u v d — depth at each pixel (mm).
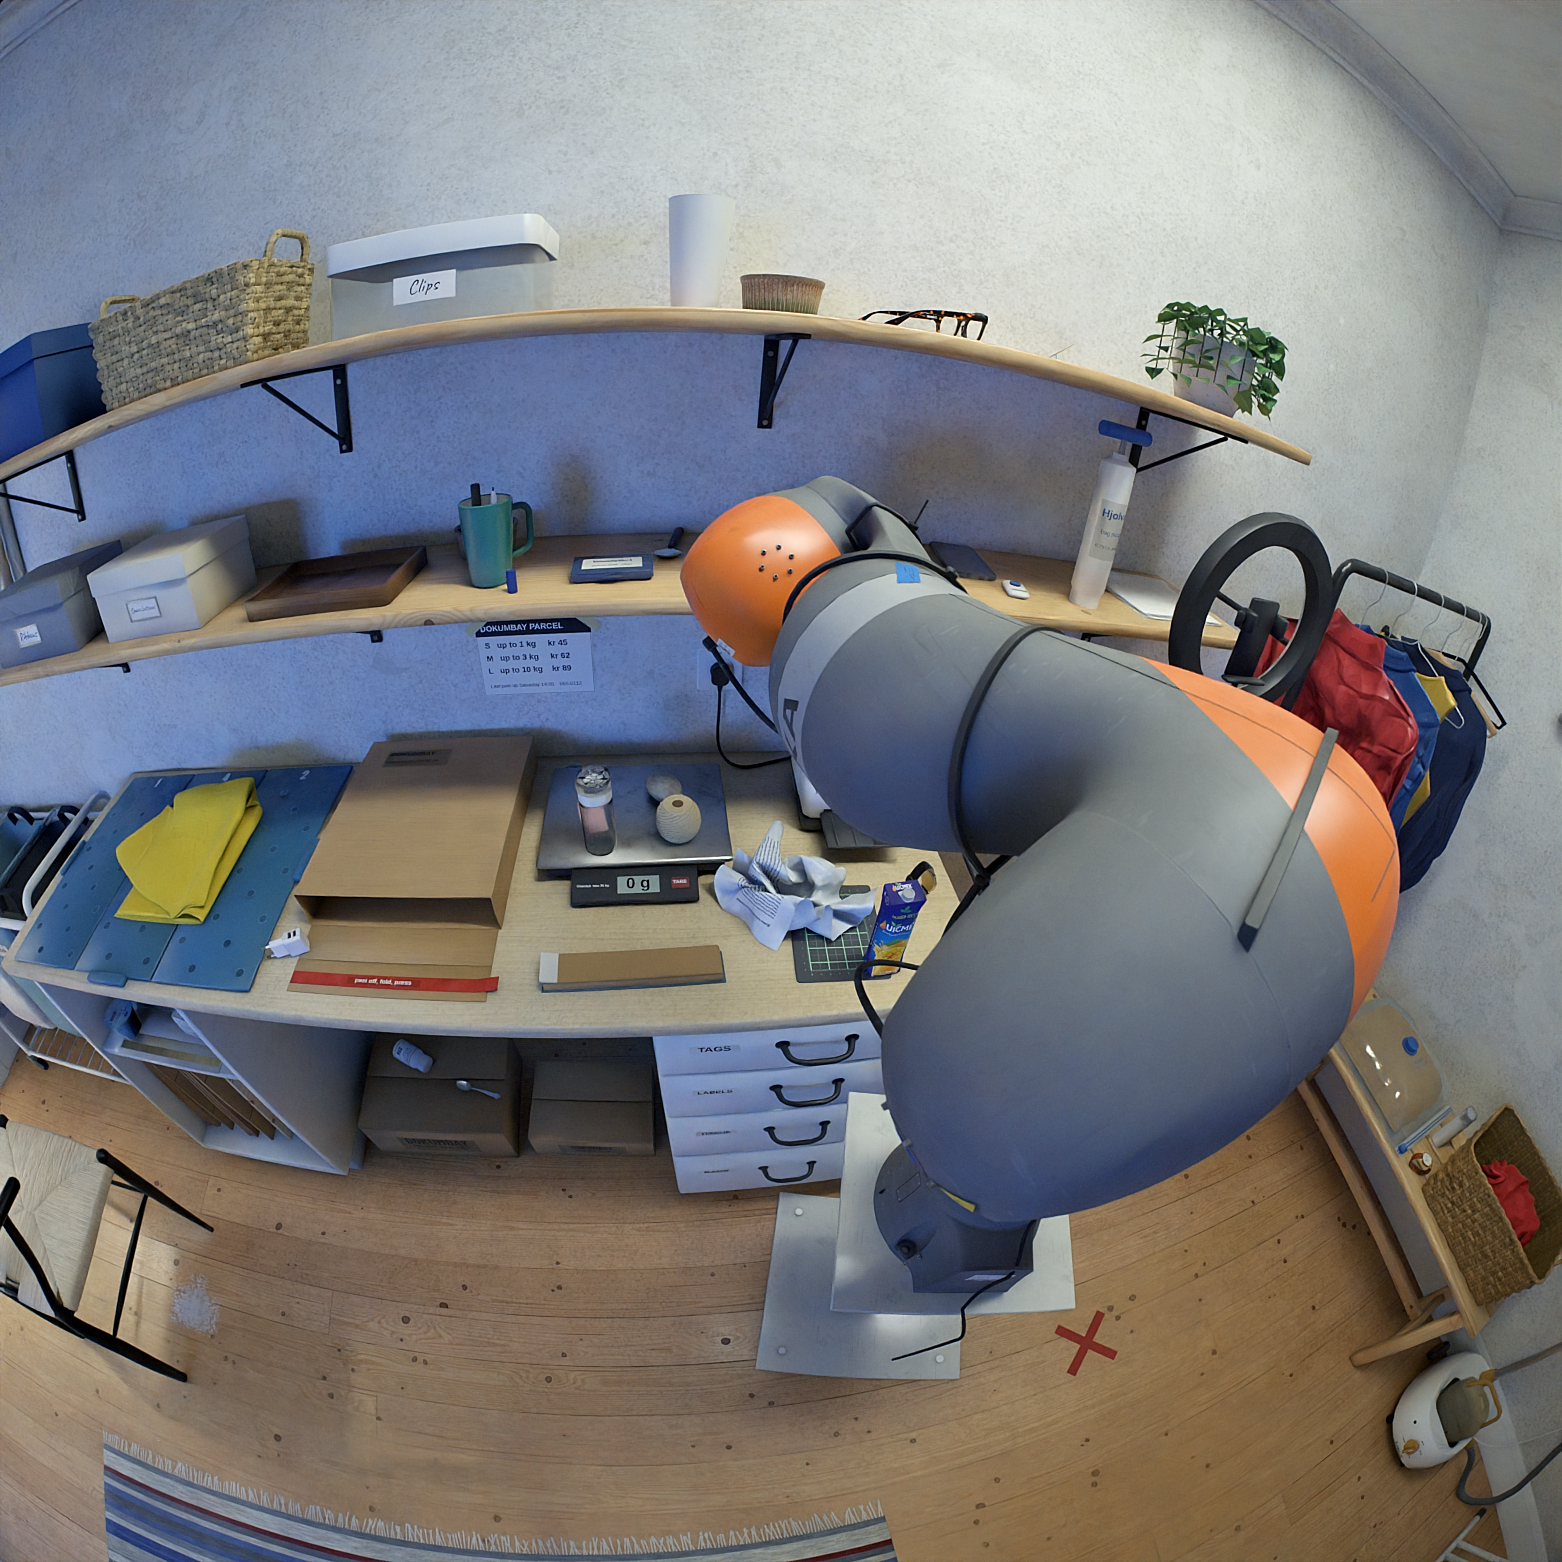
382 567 824
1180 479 1040
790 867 973
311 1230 1063
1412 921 1320
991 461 995
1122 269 785
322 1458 623
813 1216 1326
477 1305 1042
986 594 891
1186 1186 1367
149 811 925
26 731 867
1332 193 631
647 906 944
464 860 882
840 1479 821
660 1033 798
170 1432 483
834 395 900
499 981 805
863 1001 337
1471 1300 592
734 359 845
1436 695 941
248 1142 1091
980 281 799
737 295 783
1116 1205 1345
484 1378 906
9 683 562
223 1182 1069
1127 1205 1342
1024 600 893
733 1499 772
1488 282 670
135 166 338
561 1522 671
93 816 996
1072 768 236
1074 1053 154
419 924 857
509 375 796
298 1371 771
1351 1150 1370
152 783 991
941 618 286
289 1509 482
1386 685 875
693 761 1240
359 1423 728
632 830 1013
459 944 840
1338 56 394
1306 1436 703
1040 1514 715
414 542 921
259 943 759
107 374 415
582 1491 741
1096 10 460
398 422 796
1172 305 700
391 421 792
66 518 663
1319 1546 420
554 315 540
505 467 883
